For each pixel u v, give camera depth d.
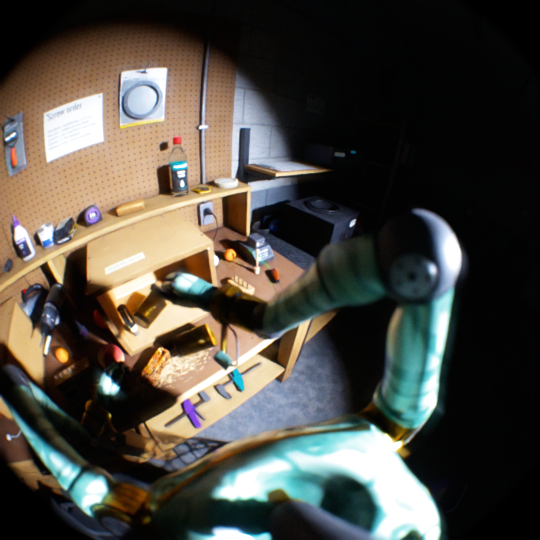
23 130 0.183
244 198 0.956
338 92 1.136
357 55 1.019
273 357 1.246
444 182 3.119
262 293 0.756
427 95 2.419
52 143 0.329
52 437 0.071
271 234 1.233
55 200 0.448
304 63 0.853
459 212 3.102
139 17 0.209
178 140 0.634
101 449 0.325
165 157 0.723
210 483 0.100
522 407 0.587
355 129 1.340
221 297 0.290
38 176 0.343
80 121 0.374
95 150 0.490
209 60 0.557
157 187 0.771
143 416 0.364
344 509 0.082
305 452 0.129
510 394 0.818
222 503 0.083
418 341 0.128
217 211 1.070
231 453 0.136
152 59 0.409
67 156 0.410
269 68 0.766
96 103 0.380
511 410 0.662
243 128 0.887
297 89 0.957
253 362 1.156
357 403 1.157
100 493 0.056
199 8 0.324
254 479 0.108
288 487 0.109
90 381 0.380
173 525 0.053
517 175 1.635
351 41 0.886
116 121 0.487
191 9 0.311
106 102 0.408
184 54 0.473
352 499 0.087
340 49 0.901
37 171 0.329
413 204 3.902
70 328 0.421
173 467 0.714
